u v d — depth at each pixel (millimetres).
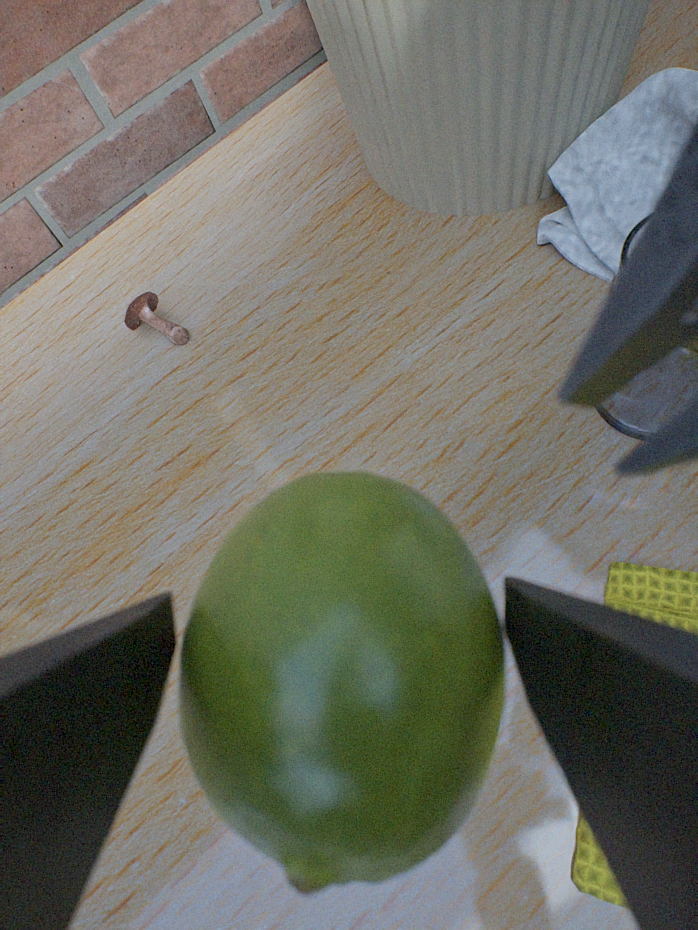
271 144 624
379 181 554
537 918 303
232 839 346
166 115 683
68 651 75
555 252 489
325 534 94
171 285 559
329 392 471
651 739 65
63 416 514
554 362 444
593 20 386
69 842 73
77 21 573
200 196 608
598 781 77
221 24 664
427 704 83
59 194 656
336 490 104
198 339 522
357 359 480
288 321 512
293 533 95
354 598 87
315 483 107
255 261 551
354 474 112
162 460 473
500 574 383
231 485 451
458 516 406
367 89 450
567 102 433
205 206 600
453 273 500
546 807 324
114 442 490
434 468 425
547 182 501
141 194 721
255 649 86
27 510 477
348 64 444
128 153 679
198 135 722
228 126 744
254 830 88
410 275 508
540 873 311
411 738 82
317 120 627
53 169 639
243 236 570
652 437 70
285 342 502
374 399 460
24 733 65
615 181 461
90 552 449
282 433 463
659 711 64
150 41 626
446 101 423
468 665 89
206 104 709
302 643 84
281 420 468
